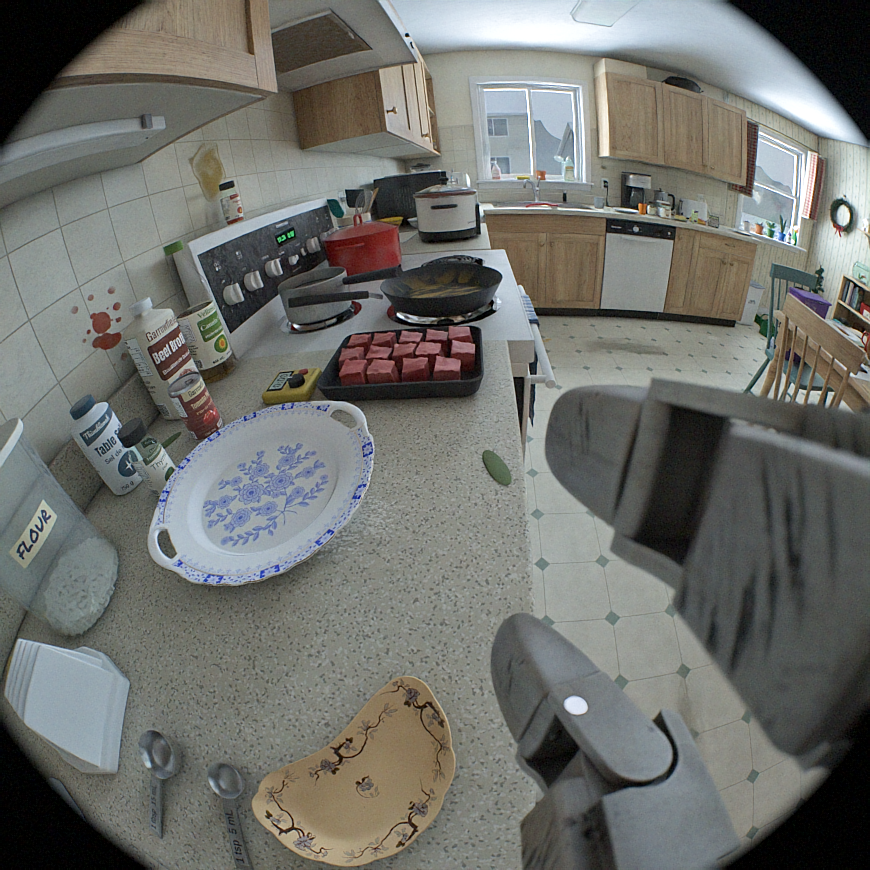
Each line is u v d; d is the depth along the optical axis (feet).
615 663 2.977
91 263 1.187
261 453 1.369
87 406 1.067
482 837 0.418
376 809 0.471
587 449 0.180
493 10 3.686
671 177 7.544
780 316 3.526
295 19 1.167
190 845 0.313
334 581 0.952
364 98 2.795
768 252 8.057
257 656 0.774
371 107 2.869
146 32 0.336
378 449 1.367
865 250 4.529
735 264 7.237
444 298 2.075
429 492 1.180
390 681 0.676
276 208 2.955
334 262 3.230
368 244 3.078
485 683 0.706
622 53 4.944
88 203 1.041
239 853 0.332
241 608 0.886
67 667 0.469
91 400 1.092
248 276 2.268
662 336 8.221
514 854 0.374
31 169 0.419
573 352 7.797
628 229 7.373
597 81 5.937
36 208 0.725
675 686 2.604
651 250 7.602
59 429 1.116
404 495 1.180
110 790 0.352
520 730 0.191
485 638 0.794
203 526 1.093
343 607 0.889
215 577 0.850
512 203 8.706
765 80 3.080
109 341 1.411
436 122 7.613
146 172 1.370
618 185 8.121
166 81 0.568
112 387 1.462
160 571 0.978
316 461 1.302
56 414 1.096
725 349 7.582
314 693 0.703
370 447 1.202
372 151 5.006
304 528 1.068
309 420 1.406
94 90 0.352
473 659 0.755
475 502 1.129
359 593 0.920
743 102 4.991
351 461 1.195
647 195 8.111
